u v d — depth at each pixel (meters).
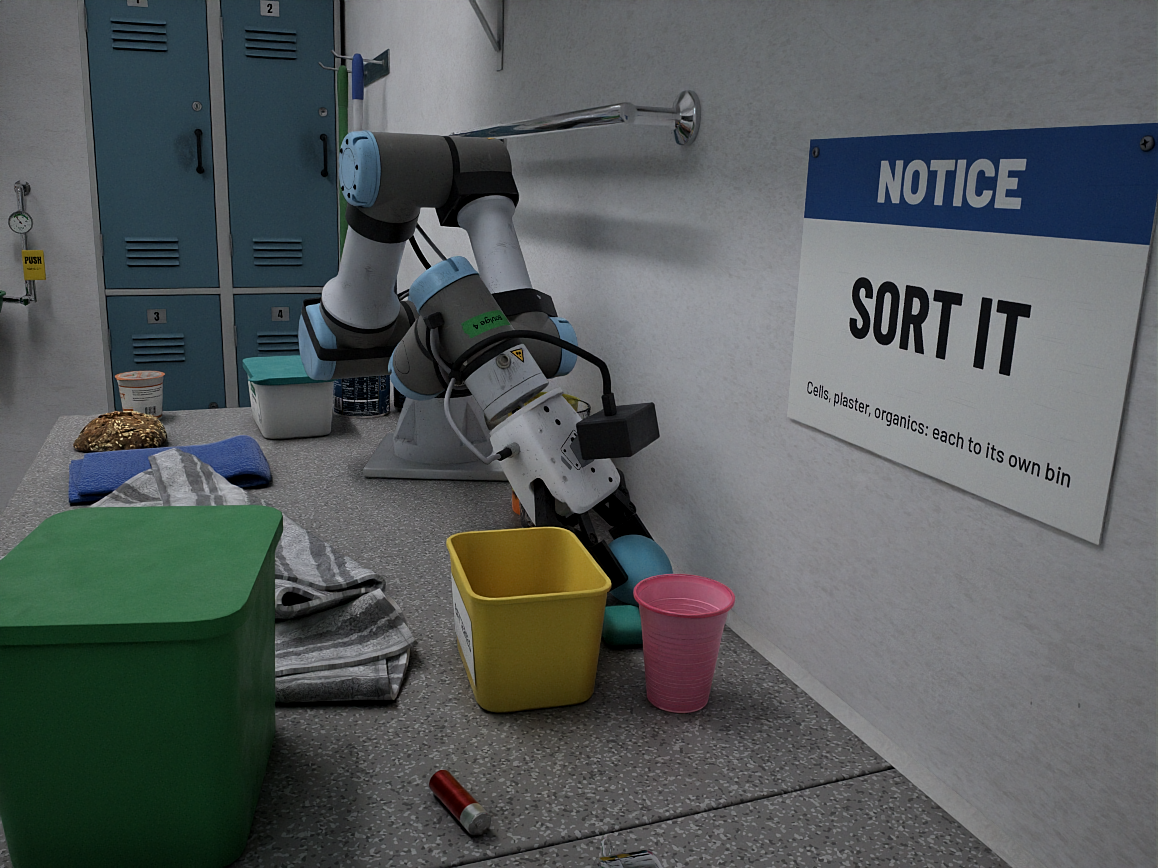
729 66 0.771
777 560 0.748
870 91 0.611
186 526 0.566
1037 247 0.491
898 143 0.586
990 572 0.539
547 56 1.166
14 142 2.860
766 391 0.749
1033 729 0.514
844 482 0.662
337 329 1.090
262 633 0.552
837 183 0.645
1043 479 0.497
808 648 0.714
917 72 0.569
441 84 1.677
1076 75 0.464
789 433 0.722
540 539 0.759
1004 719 0.534
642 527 0.865
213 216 2.692
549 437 0.813
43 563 0.504
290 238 2.780
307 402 1.328
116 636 0.441
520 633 0.639
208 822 0.483
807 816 0.557
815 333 0.680
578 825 0.543
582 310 1.106
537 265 1.247
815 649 0.706
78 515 0.577
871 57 0.607
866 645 0.649
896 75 0.587
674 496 0.911
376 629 0.731
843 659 0.674
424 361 0.880
